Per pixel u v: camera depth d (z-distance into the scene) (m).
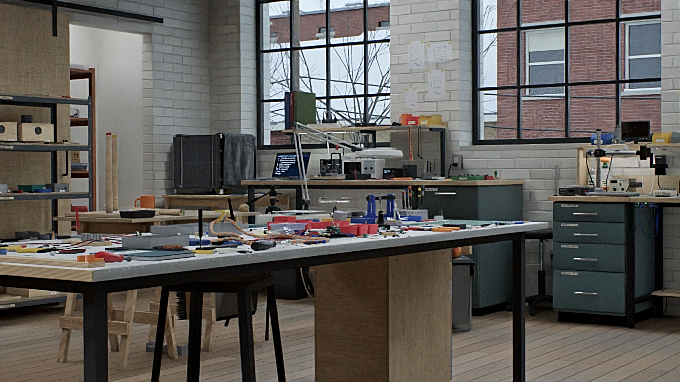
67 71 7.719
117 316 5.563
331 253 2.984
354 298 4.150
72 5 7.787
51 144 7.053
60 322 5.324
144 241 2.838
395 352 4.100
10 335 6.191
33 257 2.452
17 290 7.065
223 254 2.667
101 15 8.084
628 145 6.780
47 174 7.572
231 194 8.181
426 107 7.893
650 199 6.231
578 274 6.523
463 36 7.785
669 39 6.847
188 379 3.261
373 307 4.099
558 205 6.591
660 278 6.776
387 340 4.065
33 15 7.461
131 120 8.692
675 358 5.325
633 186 6.712
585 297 6.500
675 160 6.838
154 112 8.564
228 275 2.729
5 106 7.267
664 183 6.837
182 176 8.537
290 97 8.252
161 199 8.636
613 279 6.396
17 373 5.011
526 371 4.999
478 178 6.868
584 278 6.501
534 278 7.417
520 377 4.216
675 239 6.847
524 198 7.450
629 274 6.342
